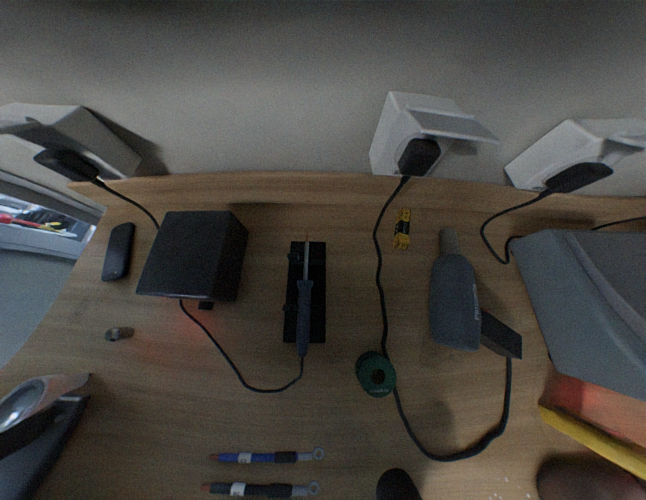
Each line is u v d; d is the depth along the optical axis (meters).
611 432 0.158
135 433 0.185
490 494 0.166
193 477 0.171
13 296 0.654
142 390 0.206
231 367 0.225
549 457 0.179
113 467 0.172
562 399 0.203
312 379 0.221
